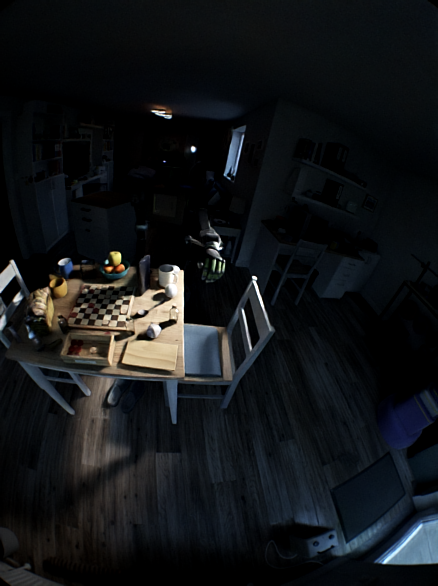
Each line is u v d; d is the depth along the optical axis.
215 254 0.701
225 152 3.988
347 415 1.331
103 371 0.619
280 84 1.182
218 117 3.290
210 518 0.696
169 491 0.792
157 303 0.949
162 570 0.376
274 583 0.332
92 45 0.523
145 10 0.309
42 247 2.203
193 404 1.282
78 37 0.379
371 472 0.903
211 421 1.207
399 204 2.170
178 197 1.174
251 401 1.374
